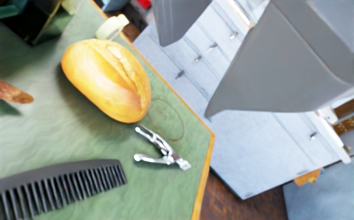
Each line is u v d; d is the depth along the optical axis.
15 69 0.288
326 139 1.653
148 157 0.352
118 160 0.319
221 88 0.076
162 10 0.103
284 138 1.756
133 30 2.566
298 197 2.908
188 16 0.115
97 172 0.286
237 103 0.071
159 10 0.102
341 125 3.452
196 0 0.108
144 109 0.363
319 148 1.729
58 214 0.234
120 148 0.342
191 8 0.111
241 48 0.055
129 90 0.321
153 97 0.483
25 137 0.252
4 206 0.203
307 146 1.745
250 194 2.076
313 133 1.688
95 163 0.290
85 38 0.425
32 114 0.272
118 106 0.326
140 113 0.359
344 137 3.261
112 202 0.284
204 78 1.702
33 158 0.246
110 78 0.309
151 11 2.614
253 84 0.057
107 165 0.302
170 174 0.390
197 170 0.453
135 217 0.296
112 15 2.404
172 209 0.350
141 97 0.349
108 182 0.291
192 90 1.768
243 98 0.065
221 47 1.574
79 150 0.291
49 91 0.307
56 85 0.320
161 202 0.342
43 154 0.256
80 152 0.291
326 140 1.697
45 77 0.314
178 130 0.483
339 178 2.709
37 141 0.259
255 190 2.047
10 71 0.282
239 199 2.223
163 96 0.515
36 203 0.222
